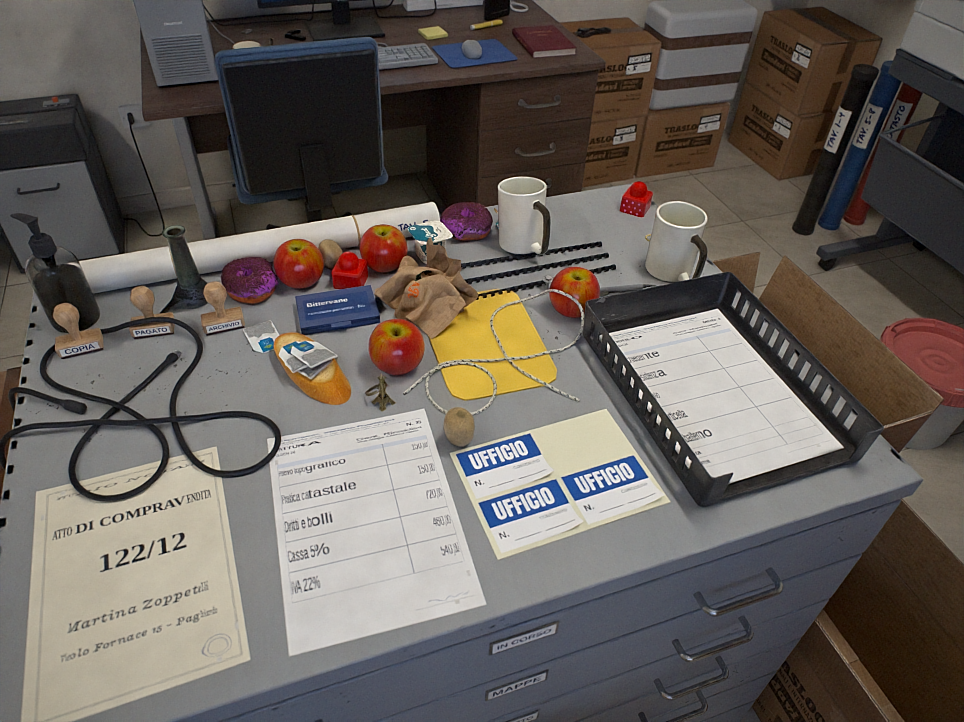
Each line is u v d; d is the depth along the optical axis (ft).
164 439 3.031
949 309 8.539
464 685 2.838
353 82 6.485
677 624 3.187
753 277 5.982
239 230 9.304
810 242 9.492
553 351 3.510
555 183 8.474
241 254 3.853
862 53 9.634
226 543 2.706
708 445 3.087
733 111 11.775
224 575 2.610
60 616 2.480
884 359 5.039
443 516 2.821
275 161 6.795
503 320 3.681
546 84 7.583
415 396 3.288
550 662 2.987
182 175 9.435
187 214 9.540
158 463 2.968
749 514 2.871
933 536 4.527
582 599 2.672
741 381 3.379
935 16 7.132
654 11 9.400
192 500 2.841
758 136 10.859
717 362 3.469
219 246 3.820
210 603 2.530
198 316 3.649
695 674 3.776
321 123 6.670
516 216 3.923
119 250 8.699
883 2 9.673
